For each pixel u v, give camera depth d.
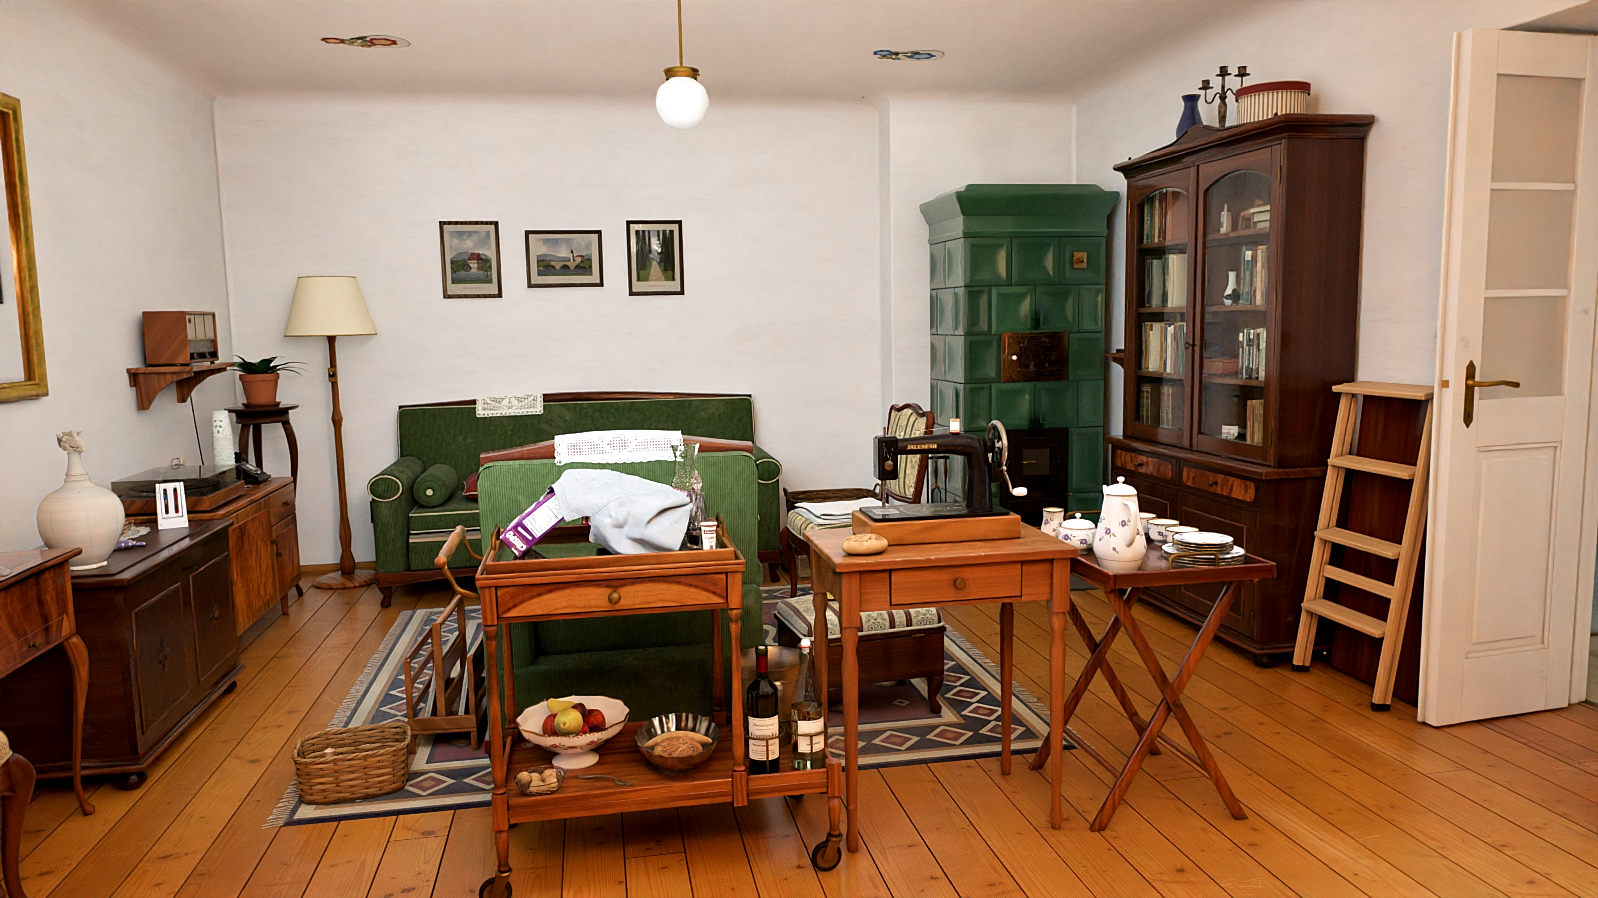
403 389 5.661
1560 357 3.277
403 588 5.300
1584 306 3.257
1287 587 3.832
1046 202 5.292
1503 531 3.275
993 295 5.337
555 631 2.965
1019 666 3.941
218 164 5.363
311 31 4.302
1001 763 3.013
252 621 4.188
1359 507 3.742
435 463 5.516
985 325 5.350
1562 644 3.383
